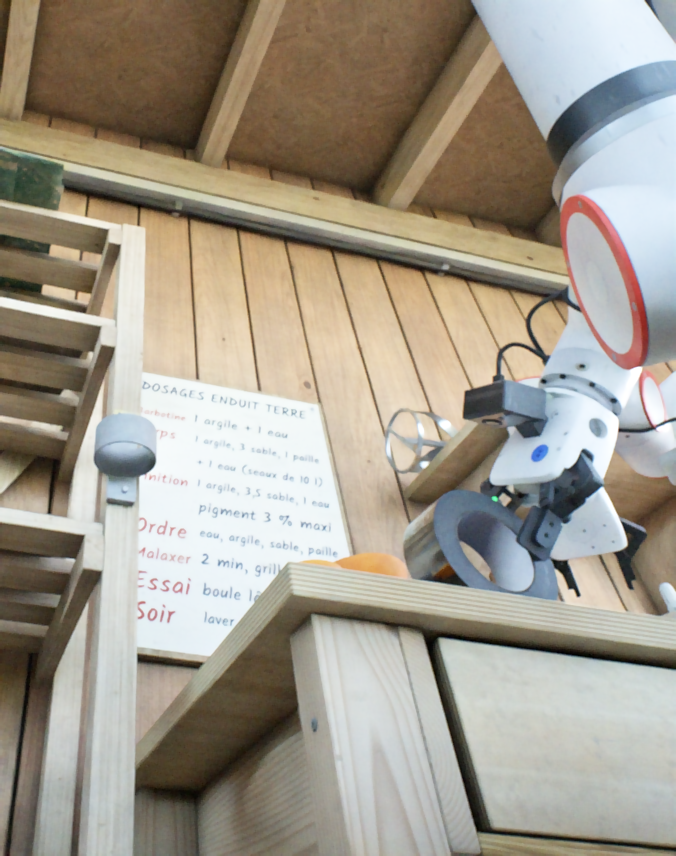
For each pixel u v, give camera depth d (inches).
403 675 20.60
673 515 54.94
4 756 37.30
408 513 55.80
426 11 75.45
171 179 78.80
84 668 41.44
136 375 38.78
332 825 18.03
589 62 18.85
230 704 26.89
